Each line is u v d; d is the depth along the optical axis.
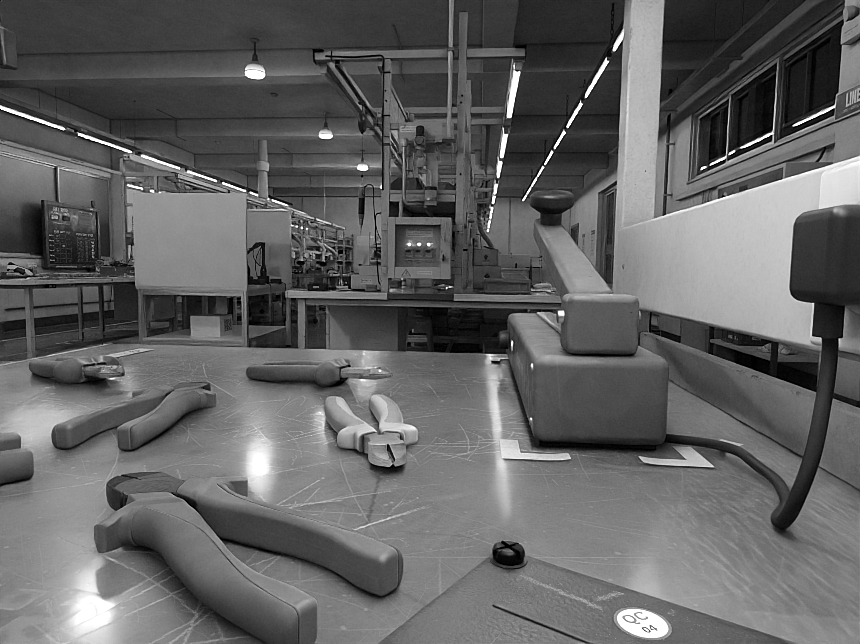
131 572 0.218
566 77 6.708
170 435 0.396
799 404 0.370
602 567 0.227
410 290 3.335
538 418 0.372
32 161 8.487
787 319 0.324
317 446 0.376
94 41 6.618
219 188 7.734
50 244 8.651
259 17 5.921
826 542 0.251
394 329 3.509
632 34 0.712
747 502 0.294
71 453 0.355
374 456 0.330
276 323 9.704
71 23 6.135
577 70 6.488
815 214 0.241
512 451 0.369
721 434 0.418
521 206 17.511
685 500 0.295
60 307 9.021
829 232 0.230
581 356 0.370
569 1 5.474
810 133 4.729
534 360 0.377
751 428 0.436
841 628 0.190
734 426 0.441
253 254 6.815
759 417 0.422
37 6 5.743
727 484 0.318
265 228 6.780
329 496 0.294
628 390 0.364
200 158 13.084
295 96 8.621
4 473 0.300
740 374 0.454
